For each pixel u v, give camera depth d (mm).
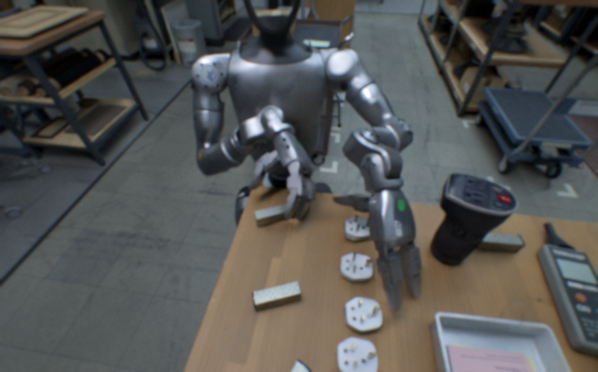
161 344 1208
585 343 378
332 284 463
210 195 1812
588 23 3481
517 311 433
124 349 1194
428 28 3765
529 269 482
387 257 392
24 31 1457
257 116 545
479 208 375
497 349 396
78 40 3119
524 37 2375
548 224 524
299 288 431
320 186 880
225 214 1704
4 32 1446
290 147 491
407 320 424
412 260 422
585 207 1750
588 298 417
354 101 570
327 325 418
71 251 1523
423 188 1861
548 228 519
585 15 3429
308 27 1680
